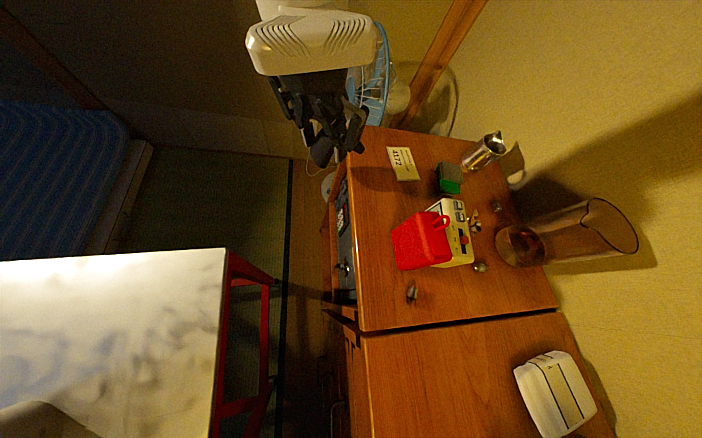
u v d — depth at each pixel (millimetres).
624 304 317
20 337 237
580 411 288
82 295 264
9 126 836
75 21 593
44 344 240
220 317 294
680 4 274
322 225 999
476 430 271
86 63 696
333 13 130
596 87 352
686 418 264
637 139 307
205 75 759
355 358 361
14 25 584
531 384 288
